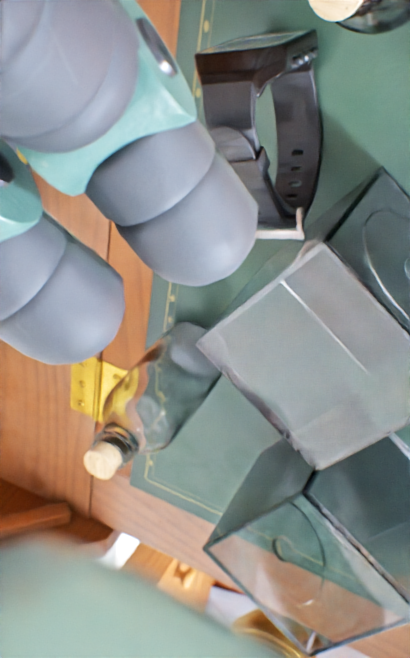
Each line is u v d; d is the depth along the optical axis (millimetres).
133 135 65
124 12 60
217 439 477
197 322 437
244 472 481
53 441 544
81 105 58
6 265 67
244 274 408
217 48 308
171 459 503
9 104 54
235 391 451
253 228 74
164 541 548
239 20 344
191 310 435
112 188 68
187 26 355
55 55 53
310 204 348
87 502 562
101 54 57
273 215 321
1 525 547
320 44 335
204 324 436
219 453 482
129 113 64
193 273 73
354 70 334
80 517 573
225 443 476
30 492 584
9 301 69
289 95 348
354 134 347
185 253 71
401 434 418
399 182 350
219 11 346
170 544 547
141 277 439
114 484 540
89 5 55
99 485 547
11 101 54
